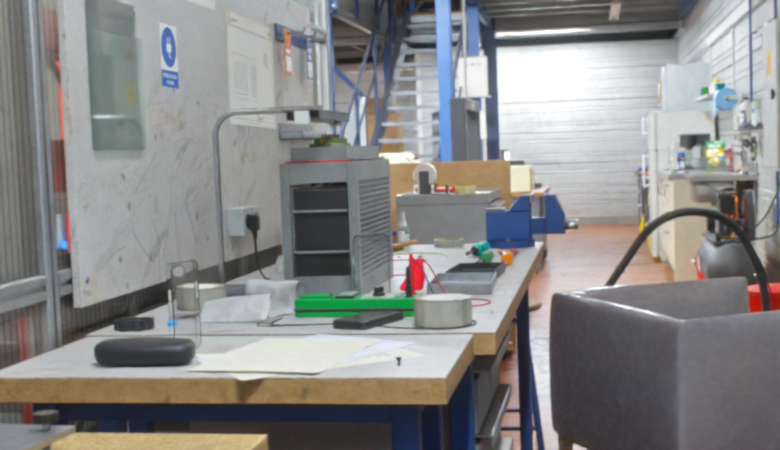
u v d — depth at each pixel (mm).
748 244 4003
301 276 2464
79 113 2074
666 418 2804
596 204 16167
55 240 2004
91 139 2120
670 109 11475
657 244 10954
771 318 2838
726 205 7542
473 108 6981
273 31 3342
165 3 2504
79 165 2069
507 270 2887
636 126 15978
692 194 8585
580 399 3224
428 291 2441
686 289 3477
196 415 1692
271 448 2115
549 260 11391
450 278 2651
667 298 3417
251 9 3132
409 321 2085
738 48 9181
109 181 2194
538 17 14653
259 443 1245
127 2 2299
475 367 2064
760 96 8022
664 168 10885
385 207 2752
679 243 8979
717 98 8985
